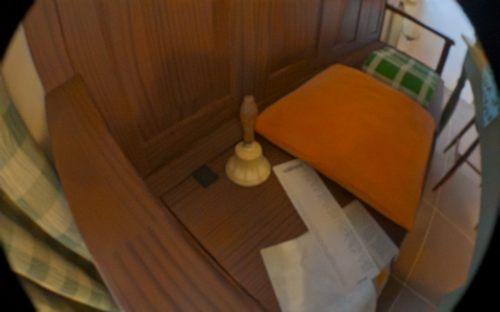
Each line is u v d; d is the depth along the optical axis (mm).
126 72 303
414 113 407
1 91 117
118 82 297
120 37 262
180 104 412
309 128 390
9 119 134
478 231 161
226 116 524
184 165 456
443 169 998
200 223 372
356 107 398
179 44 337
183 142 470
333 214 378
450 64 1585
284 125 412
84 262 429
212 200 402
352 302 270
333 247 336
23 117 224
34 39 156
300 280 304
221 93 480
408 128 376
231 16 372
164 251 118
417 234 764
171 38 320
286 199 403
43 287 256
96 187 140
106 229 123
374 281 288
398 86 618
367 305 264
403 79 613
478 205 799
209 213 385
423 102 569
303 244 344
